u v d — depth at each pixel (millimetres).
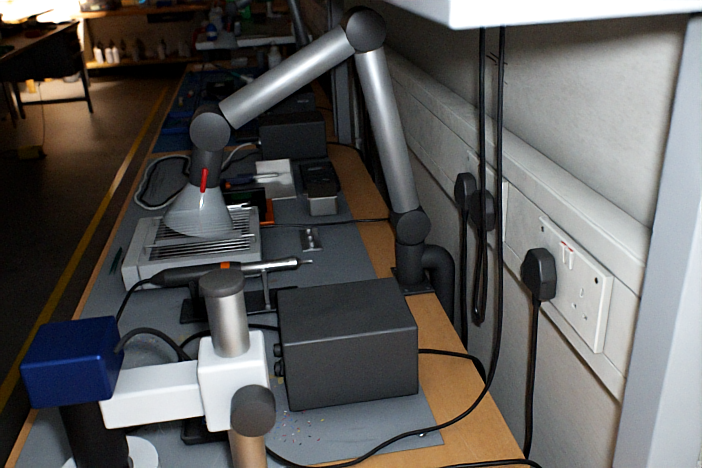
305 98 2327
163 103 6355
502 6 276
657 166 584
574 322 659
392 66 1444
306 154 1933
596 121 682
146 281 1128
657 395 424
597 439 761
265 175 1779
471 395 925
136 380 546
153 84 7270
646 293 424
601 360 630
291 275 1281
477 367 1215
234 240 1311
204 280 517
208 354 541
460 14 275
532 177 746
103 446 546
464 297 1013
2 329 2650
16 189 4232
